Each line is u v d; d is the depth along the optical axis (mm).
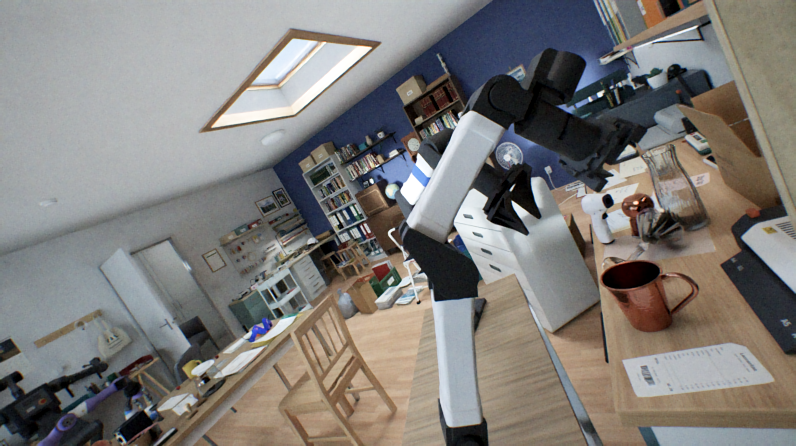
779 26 259
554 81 447
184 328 5638
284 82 4066
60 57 1552
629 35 1182
